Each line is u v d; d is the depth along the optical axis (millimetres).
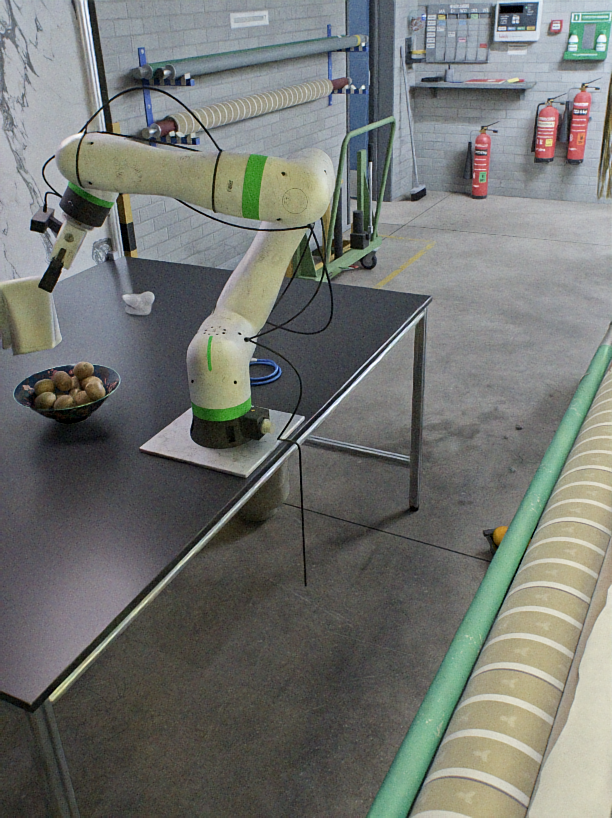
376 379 4005
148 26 4021
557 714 1020
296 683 2272
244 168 1504
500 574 1371
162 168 1527
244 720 2164
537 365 4086
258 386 2063
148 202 4279
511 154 7115
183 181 1526
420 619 2483
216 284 2794
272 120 5225
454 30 6888
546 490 1603
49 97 2684
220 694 2246
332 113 5949
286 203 1508
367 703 2200
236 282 1810
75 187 1681
